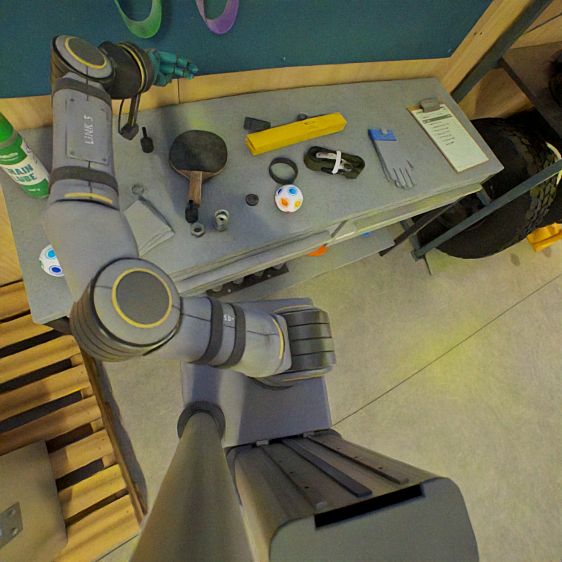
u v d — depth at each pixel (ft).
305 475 1.167
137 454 4.139
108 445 3.694
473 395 5.707
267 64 2.699
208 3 2.017
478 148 3.546
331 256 5.281
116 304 0.781
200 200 2.407
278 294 5.463
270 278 4.867
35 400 3.662
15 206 2.048
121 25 1.920
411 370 5.573
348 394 5.152
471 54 3.864
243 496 1.338
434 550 0.855
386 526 0.847
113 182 0.974
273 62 2.704
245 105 2.870
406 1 2.666
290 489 1.040
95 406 3.807
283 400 1.904
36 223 2.044
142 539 0.359
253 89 2.974
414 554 0.839
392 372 5.471
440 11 2.939
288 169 2.713
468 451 5.297
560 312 7.051
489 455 5.366
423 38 3.173
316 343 1.358
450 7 2.950
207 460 0.649
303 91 3.137
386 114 3.338
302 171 2.742
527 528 5.079
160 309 0.867
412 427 5.209
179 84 2.559
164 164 2.443
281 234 2.471
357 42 2.866
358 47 2.930
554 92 3.792
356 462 1.224
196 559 0.273
